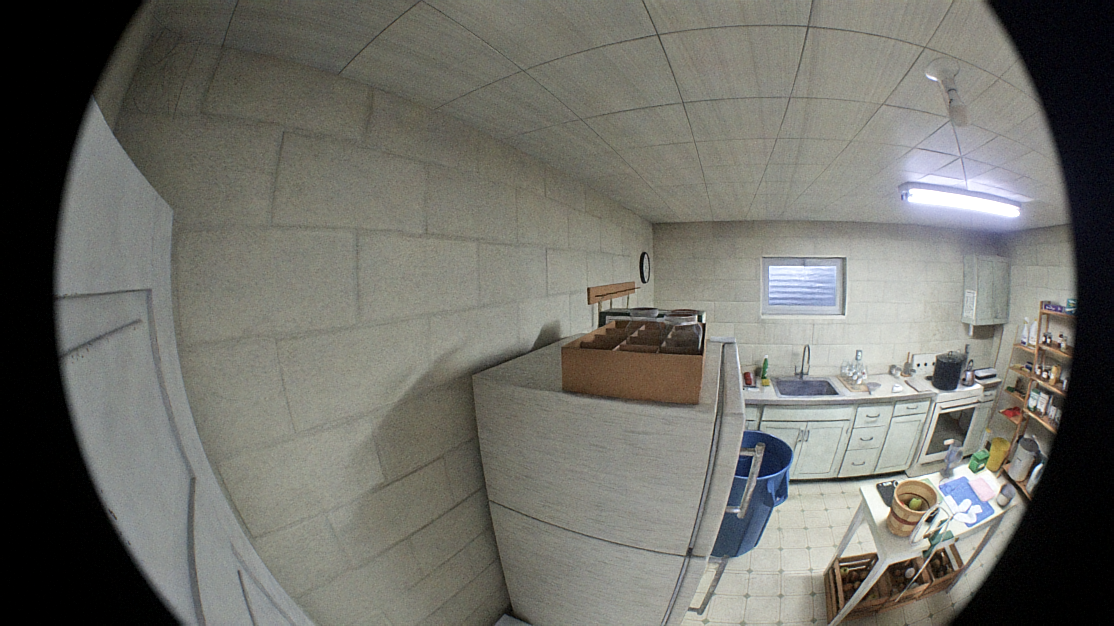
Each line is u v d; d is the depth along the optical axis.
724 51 0.491
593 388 0.714
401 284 0.712
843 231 2.217
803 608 0.782
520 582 0.870
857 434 1.732
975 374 1.103
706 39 0.463
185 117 0.201
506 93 0.716
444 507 0.774
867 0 0.191
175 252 0.238
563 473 0.742
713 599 1.124
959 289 1.474
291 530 0.360
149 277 0.132
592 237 1.743
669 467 0.616
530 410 0.774
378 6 0.327
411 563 0.619
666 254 3.067
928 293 1.726
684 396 0.626
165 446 0.104
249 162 0.354
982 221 0.955
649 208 2.327
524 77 0.646
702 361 0.608
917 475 1.262
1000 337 0.976
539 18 0.438
